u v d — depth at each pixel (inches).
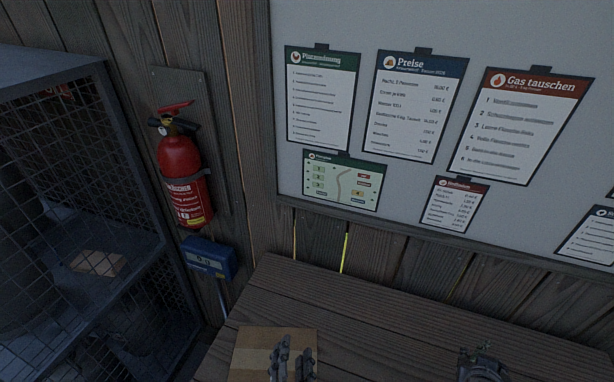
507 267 29.87
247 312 32.80
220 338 30.47
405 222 29.96
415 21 19.67
